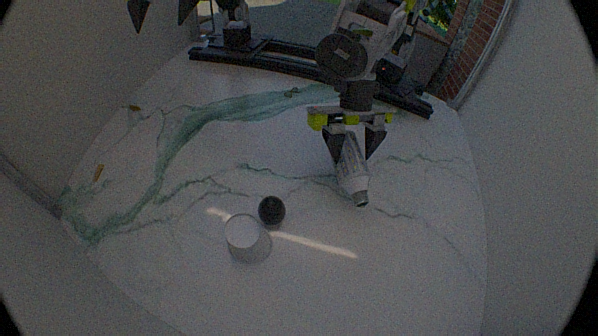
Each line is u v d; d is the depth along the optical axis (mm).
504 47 311
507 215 286
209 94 528
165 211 338
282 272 303
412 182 419
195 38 722
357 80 273
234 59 607
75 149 343
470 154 497
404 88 541
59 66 213
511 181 298
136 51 467
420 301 270
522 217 231
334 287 293
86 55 288
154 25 486
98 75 359
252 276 295
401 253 328
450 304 257
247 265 302
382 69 545
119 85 455
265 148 438
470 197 406
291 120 490
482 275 282
